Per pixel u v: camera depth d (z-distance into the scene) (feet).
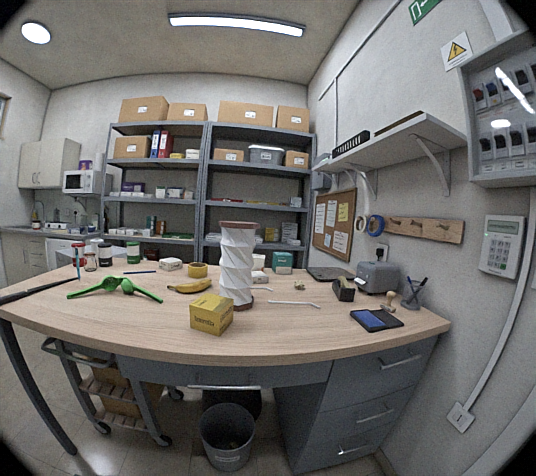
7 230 4.109
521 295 0.878
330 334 1.524
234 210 7.266
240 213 7.310
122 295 1.798
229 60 5.697
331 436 1.630
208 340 1.341
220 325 1.411
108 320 1.311
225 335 1.434
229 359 1.209
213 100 6.610
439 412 1.343
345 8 3.087
